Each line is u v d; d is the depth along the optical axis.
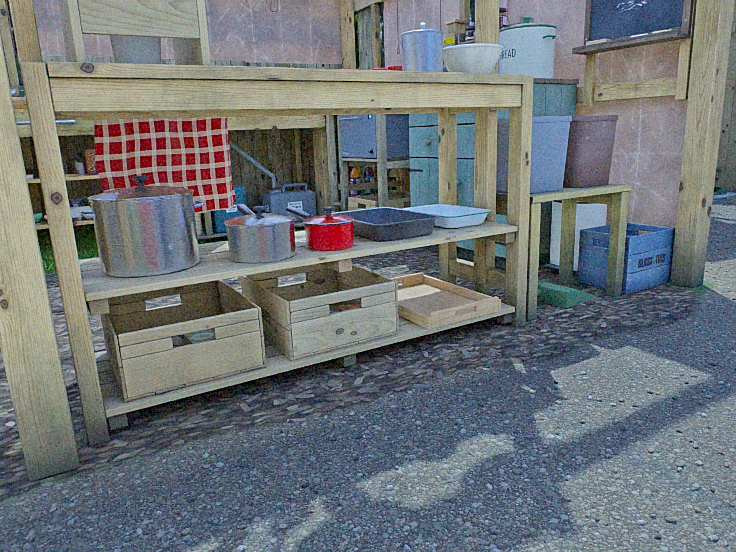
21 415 1.105
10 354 1.075
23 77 1.070
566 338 1.813
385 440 1.251
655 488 1.048
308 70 1.357
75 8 1.103
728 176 5.331
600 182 2.138
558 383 1.497
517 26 2.536
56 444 1.150
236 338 1.429
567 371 1.568
